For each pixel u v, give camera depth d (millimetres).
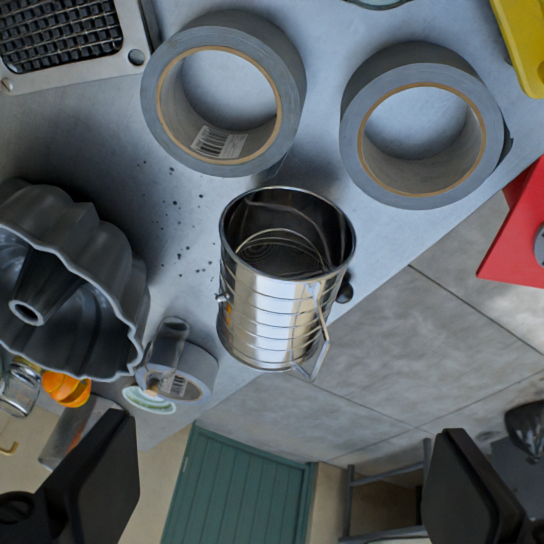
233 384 626
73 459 84
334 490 3075
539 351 1795
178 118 298
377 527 3056
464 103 279
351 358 2045
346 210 366
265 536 2685
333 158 332
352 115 257
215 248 426
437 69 225
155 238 430
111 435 98
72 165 377
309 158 336
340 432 2704
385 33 256
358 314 1797
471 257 1470
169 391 600
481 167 264
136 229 425
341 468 3229
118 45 275
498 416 2289
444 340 1836
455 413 2317
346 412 2476
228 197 377
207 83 303
